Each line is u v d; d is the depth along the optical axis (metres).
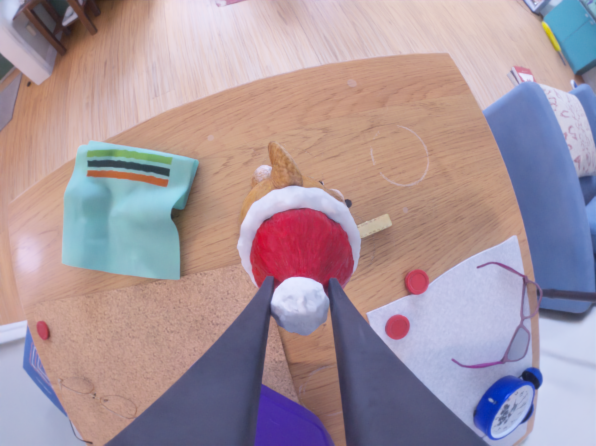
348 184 0.321
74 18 0.857
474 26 1.285
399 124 0.336
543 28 1.416
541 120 0.575
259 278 0.155
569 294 0.446
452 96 0.350
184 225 0.300
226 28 1.119
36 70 0.885
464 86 0.356
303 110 0.326
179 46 1.090
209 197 0.306
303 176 0.182
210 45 1.101
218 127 0.316
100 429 0.249
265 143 0.318
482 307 0.316
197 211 0.303
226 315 0.291
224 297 0.293
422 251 0.320
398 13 1.221
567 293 0.455
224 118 0.317
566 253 0.594
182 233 0.299
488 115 0.794
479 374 0.305
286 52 1.124
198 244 0.300
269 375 0.287
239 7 1.141
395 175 0.327
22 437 0.277
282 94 0.327
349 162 0.324
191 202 0.304
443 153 0.337
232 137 0.316
